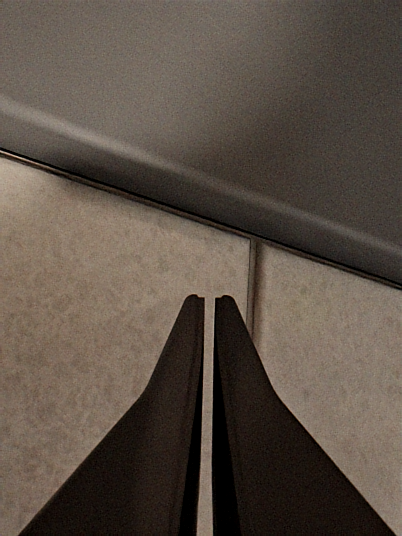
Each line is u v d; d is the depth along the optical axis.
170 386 0.112
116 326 0.188
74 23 0.184
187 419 0.106
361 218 0.226
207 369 0.201
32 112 0.172
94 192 0.195
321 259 0.239
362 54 0.247
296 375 0.218
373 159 0.237
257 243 0.225
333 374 0.227
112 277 0.191
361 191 0.230
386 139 0.243
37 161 0.194
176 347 0.121
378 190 0.234
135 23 0.195
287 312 0.222
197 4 0.210
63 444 0.173
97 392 0.181
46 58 0.177
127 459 0.098
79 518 0.088
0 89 0.168
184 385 0.112
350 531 0.088
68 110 0.177
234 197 0.203
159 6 0.202
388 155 0.242
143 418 0.105
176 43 0.202
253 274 0.221
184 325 0.127
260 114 0.213
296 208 0.212
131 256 0.196
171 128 0.193
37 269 0.180
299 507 0.091
